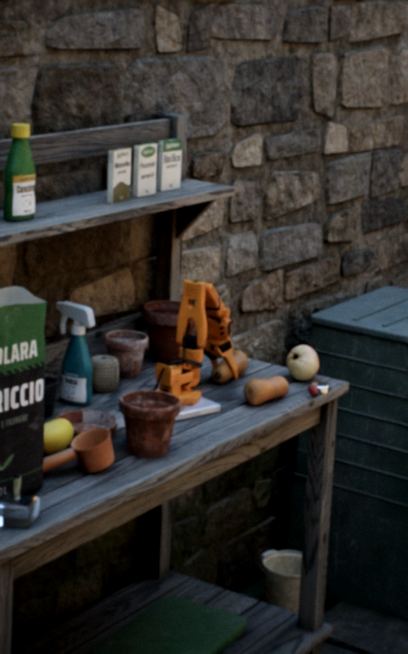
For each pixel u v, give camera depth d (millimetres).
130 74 3585
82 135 3375
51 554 2698
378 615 4353
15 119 3239
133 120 3620
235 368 3489
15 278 3337
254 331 4305
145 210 3361
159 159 3544
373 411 4320
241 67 4014
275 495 4575
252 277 4259
